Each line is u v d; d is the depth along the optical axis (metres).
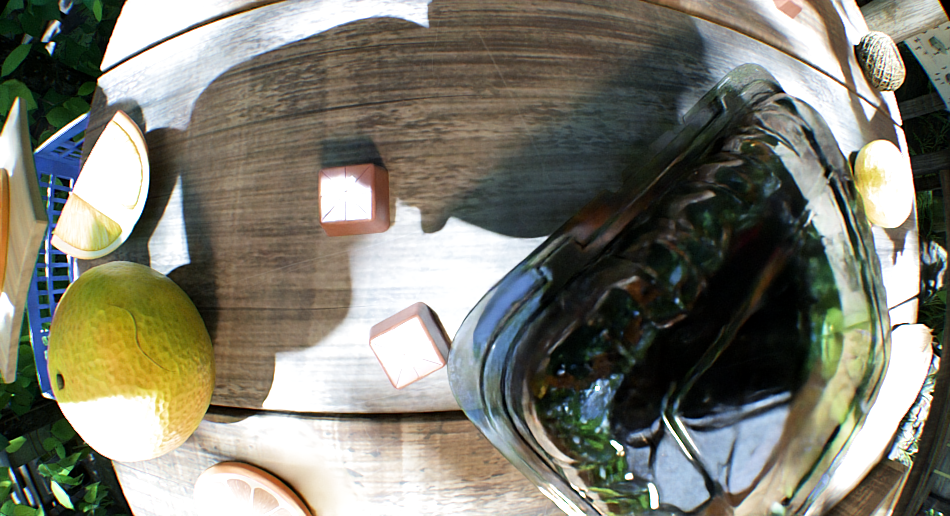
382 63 0.145
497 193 0.149
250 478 0.134
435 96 0.147
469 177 0.148
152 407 0.079
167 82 0.134
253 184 0.141
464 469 0.151
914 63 0.705
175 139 0.136
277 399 0.143
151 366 0.082
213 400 0.140
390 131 0.146
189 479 0.139
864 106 0.176
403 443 0.149
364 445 0.148
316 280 0.144
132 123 0.103
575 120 0.152
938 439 0.303
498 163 0.149
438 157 0.147
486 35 0.148
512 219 0.150
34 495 0.426
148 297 0.090
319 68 0.142
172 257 0.138
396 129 0.146
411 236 0.147
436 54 0.146
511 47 0.149
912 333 0.165
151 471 0.137
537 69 0.150
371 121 0.145
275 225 0.142
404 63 0.145
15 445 0.307
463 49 0.147
